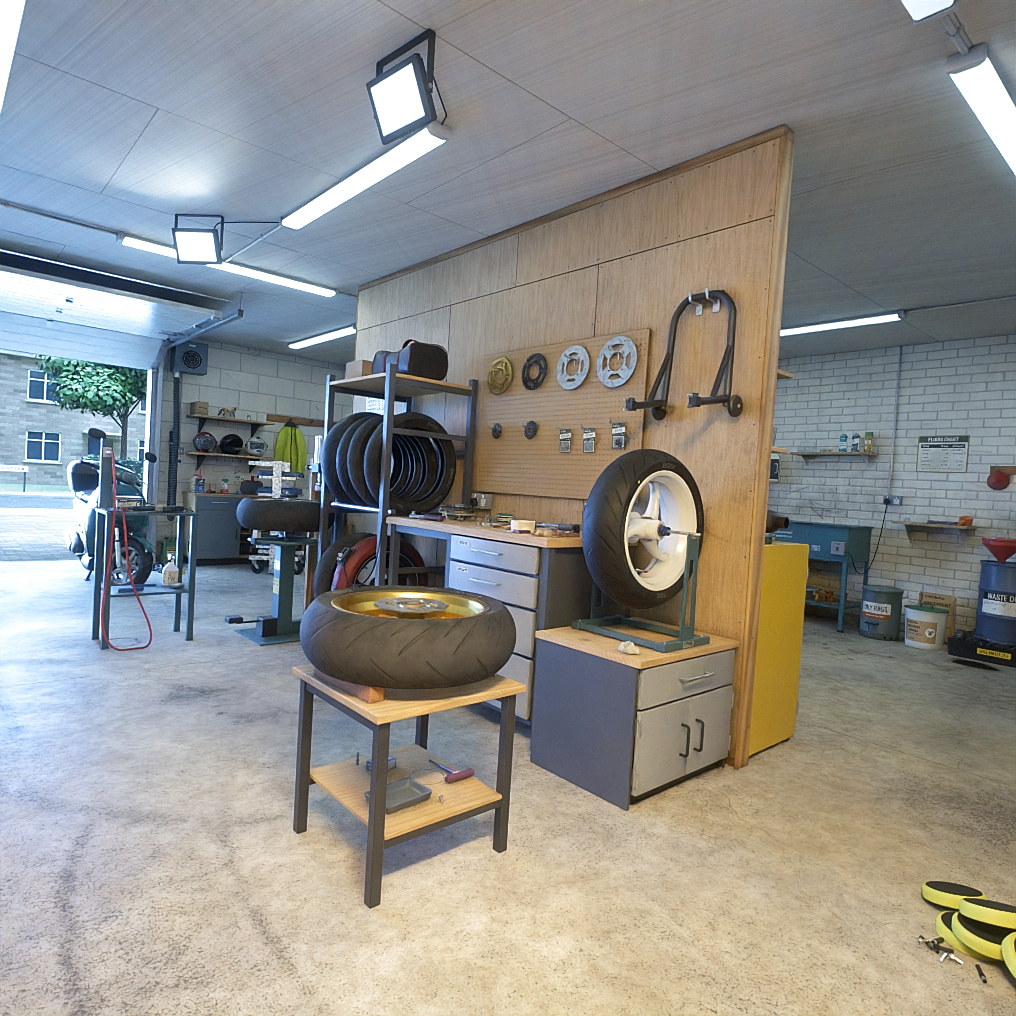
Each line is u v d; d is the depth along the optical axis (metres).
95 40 2.304
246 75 2.454
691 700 2.425
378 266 4.575
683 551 2.676
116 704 2.945
